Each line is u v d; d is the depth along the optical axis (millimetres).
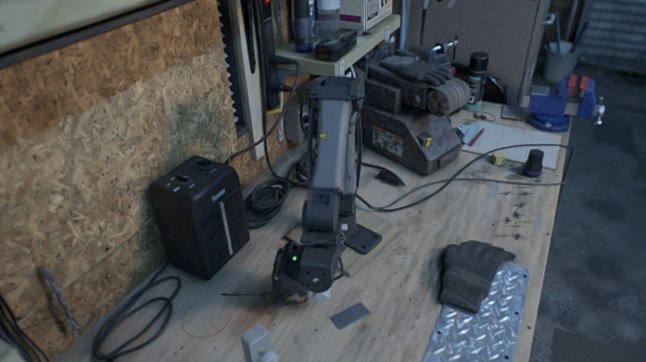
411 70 1340
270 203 1290
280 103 1389
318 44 1216
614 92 3844
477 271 1017
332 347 904
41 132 755
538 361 1830
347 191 1034
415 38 1885
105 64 831
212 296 1019
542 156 1318
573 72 4215
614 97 3766
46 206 794
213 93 1112
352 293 1015
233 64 1187
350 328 940
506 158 1442
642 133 3277
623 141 3194
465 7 1737
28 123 733
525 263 1076
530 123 1618
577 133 3301
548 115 1591
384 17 1510
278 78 1344
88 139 837
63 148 797
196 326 954
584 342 1891
